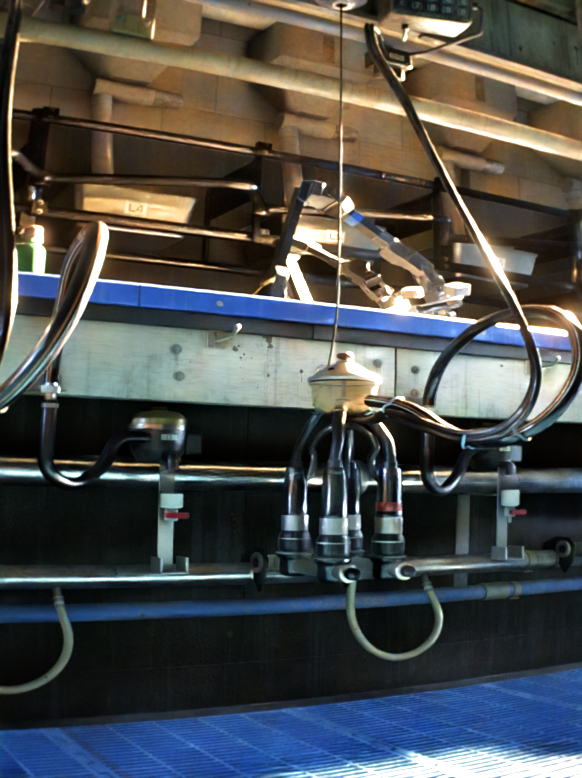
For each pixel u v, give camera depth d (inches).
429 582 79.17
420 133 70.33
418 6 77.19
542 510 99.46
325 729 59.11
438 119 91.13
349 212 89.14
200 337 72.27
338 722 61.05
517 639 96.42
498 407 85.07
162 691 78.04
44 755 50.58
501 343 85.25
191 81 151.89
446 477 86.67
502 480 83.83
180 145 149.88
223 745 54.94
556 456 101.08
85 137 142.42
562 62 96.50
